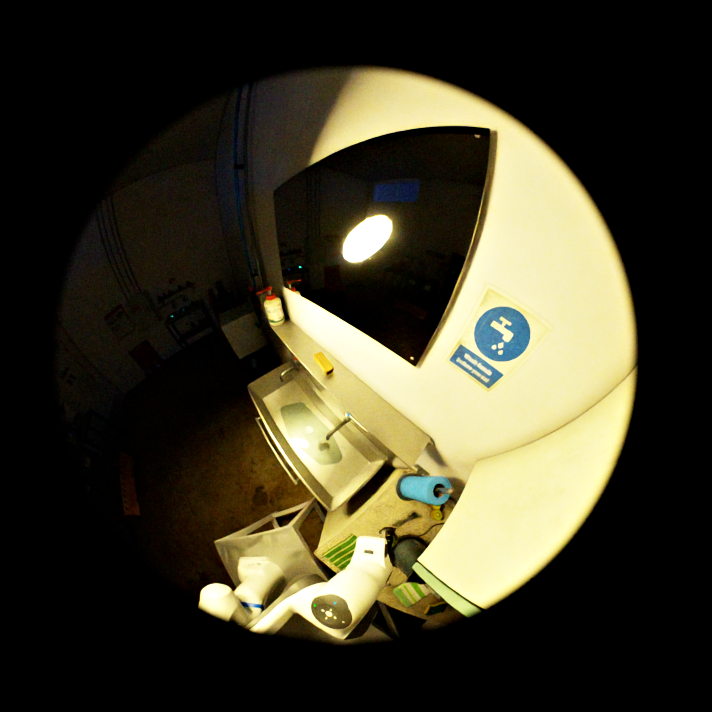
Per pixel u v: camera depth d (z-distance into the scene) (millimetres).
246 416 1520
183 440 1075
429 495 249
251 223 483
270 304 590
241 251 992
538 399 98
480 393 185
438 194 92
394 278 213
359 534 341
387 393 398
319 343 582
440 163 60
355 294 298
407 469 535
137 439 722
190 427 1230
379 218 167
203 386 1721
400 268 196
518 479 84
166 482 594
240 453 1188
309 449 813
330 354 554
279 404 1028
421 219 129
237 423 1434
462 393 215
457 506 155
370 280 251
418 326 225
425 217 124
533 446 97
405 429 353
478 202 68
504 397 148
